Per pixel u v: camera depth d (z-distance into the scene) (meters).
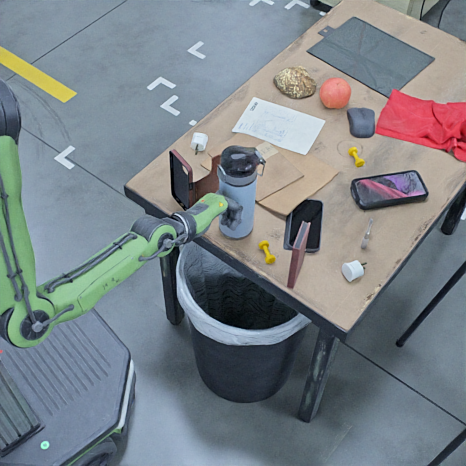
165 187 1.675
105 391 1.849
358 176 1.702
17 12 3.257
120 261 1.195
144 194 1.661
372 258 1.554
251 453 2.004
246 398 2.048
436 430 2.051
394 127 1.796
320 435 2.038
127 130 2.793
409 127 1.800
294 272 1.449
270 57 3.076
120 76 2.990
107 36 3.155
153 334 2.235
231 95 1.874
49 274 2.371
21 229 1.023
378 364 2.178
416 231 1.601
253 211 1.520
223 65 3.041
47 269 2.383
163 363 2.174
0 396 1.562
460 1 3.342
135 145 2.743
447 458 2.000
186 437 2.031
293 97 1.861
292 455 2.002
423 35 2.039
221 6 3.300
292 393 2.117
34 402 1.829
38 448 1.755
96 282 1.165
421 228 1.606
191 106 2.881
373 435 2.040
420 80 1.918
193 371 2.158
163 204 1.642
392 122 1.810
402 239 1.586
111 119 2.830
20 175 1.005
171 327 2.251
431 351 2.207
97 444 1.858
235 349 1.746
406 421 2.067
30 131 2.785
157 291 2.334
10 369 1.885
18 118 0.950
